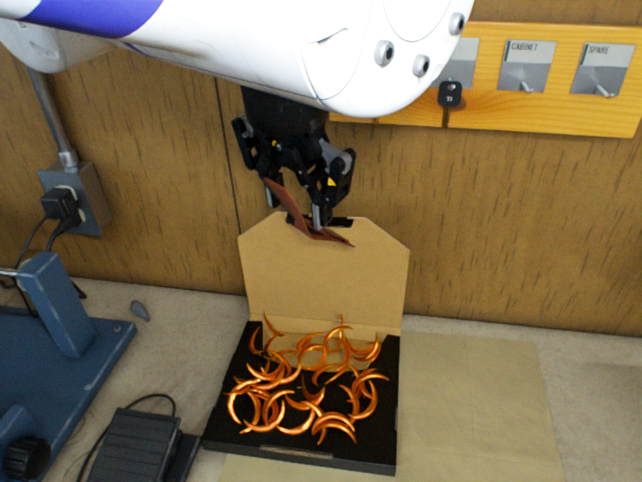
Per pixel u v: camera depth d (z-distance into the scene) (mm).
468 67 498
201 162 652
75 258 823
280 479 544
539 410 612
